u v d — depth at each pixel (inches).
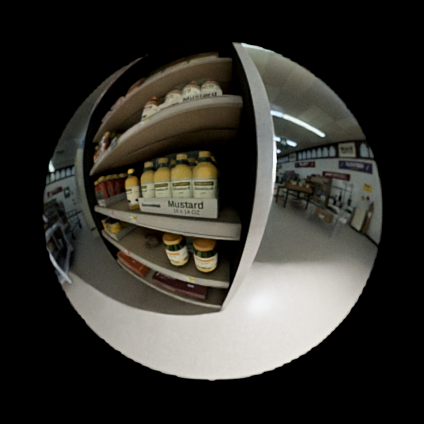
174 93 4.86
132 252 14.28
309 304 8.81
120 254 21.68
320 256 25.51
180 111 5.34
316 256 26.91
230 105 4.78
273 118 79.39
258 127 3.11
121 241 16.47
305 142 105.28
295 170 201.92
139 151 14.03
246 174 7.26
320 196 106.73
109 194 15.02
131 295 15.47
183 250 12.72
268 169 3.88
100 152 9.26
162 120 6.32
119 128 11.54
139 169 26.10
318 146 85.83
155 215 9.63
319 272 17.99
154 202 9.80
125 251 14.80
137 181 11.01
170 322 11.68
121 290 15.11
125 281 19.52
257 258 36.96
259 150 3.61
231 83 5.99
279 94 28.61
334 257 18.86
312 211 91.14
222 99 4.45
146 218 9.91
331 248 25.63
